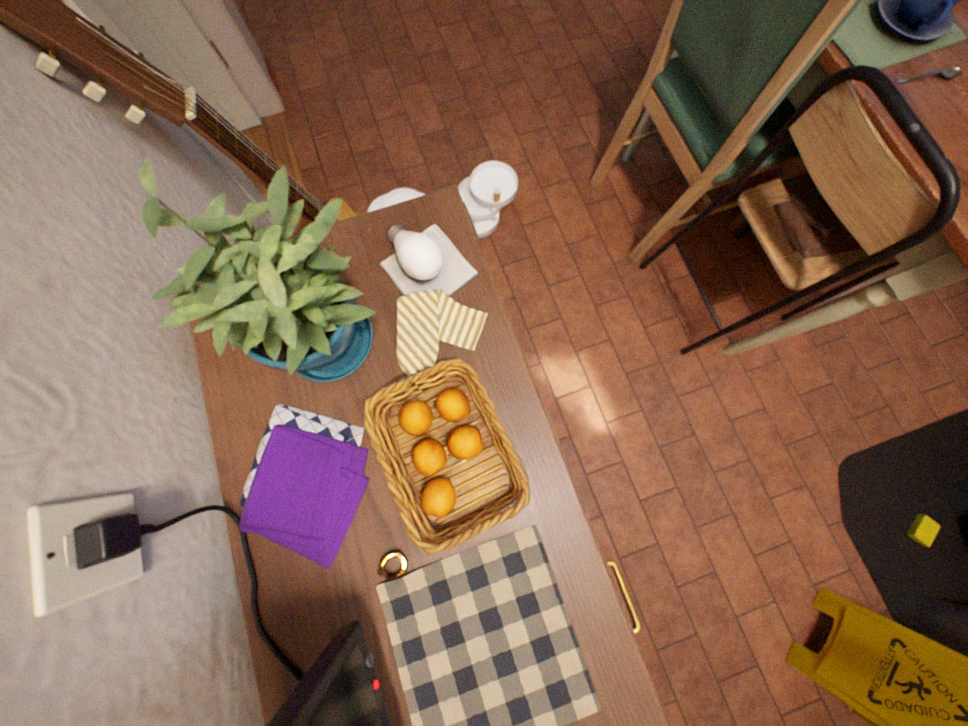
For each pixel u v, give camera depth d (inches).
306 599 16.66
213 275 12.91
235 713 15.39
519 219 59.37
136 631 12.71
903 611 46.16
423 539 15.48
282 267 10.03
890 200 26.00
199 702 14.04
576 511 17.45
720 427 51.61
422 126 63.50
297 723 9.13
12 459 10.96
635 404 52.40
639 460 50.65
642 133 55.64
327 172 61.49
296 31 68.52
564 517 17.39
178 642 14.03
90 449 13.25
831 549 47.97
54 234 14.69
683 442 51.18
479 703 15.68
